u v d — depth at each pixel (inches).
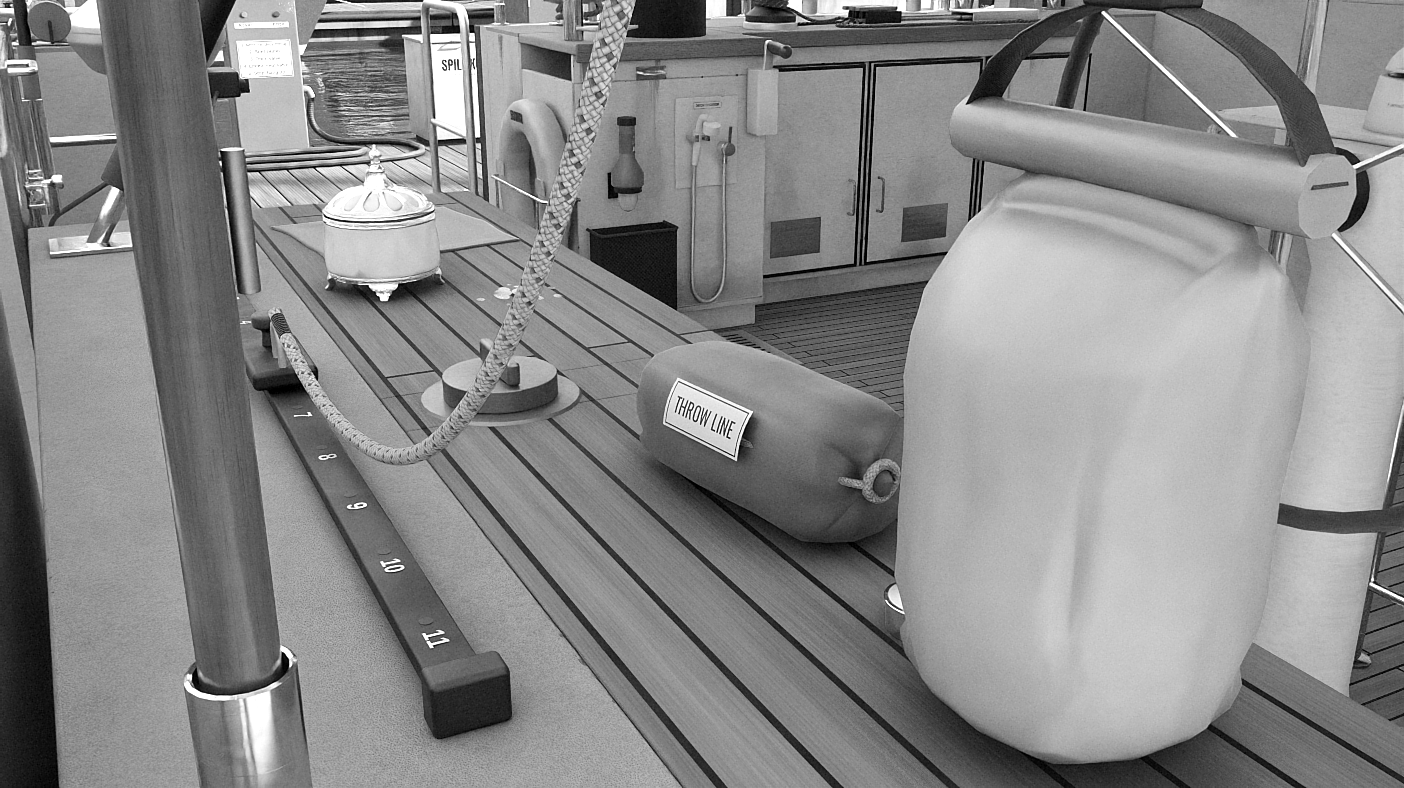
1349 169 19.73
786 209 174.18
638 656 29.58
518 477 39.22
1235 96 197.56
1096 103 209.14
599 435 42.51
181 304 16.75
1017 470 22.76
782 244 175.56
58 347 51.12
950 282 24.67
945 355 23.73
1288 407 22.63
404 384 47.17
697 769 25.60
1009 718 24.37
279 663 19.29
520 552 34.49
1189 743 26.51
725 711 27.51
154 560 33.94
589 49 145.42
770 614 31.43
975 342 23.14
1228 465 21.97
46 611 65.38
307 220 73.62
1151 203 22.41
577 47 144.74
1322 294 72.49
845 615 31.40
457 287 60.00
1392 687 89.31
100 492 38.01
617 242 151.12
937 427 24.01
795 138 171.37
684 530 35.81
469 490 38.29
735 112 157.71
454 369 45.97
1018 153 24.96
